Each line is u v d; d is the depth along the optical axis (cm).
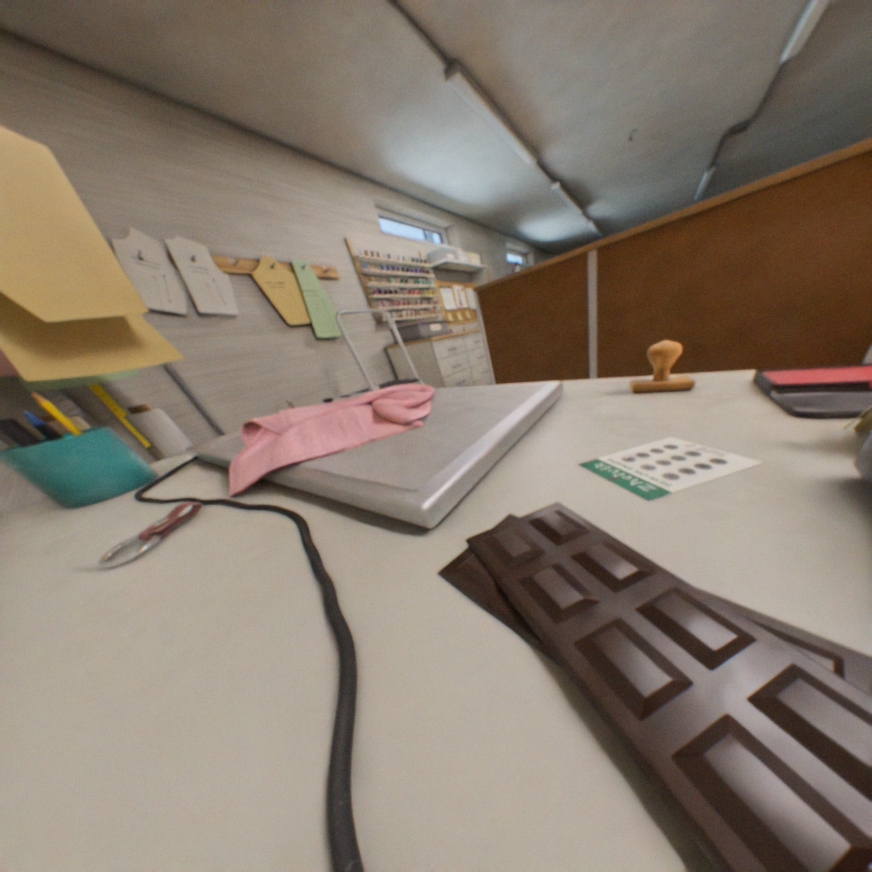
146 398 122.1
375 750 8.5
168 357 70.2
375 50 116.8
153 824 7.8
